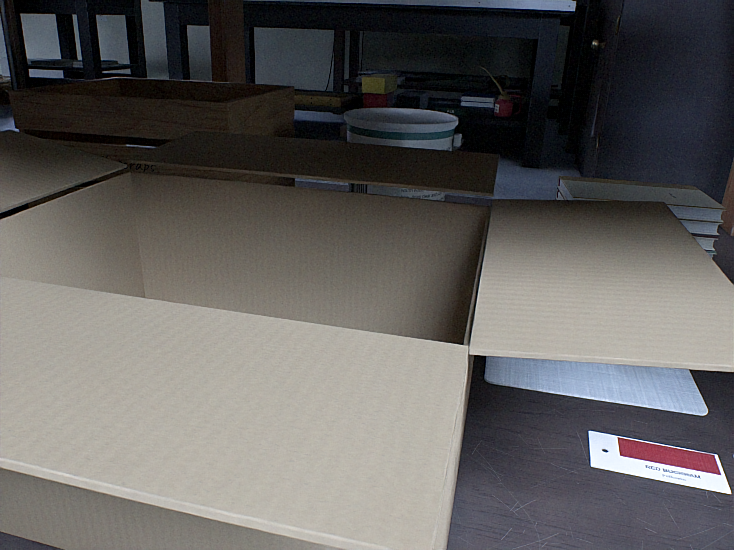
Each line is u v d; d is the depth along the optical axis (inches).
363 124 38.66
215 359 9.38
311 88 150.37
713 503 18.17
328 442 7.28
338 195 21.77
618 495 18.43
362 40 141.71
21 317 10.50
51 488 14.91
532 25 81.31
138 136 37.51
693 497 18.40
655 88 66.10
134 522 14.60
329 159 23.99
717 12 61.95
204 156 24.06
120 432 7.17
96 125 37.93
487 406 22.66
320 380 8.91
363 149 25.56
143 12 153.35
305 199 22.14
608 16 73.74
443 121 39.73
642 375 24.84
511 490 18.52
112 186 22.46
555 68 135.27
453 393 8.78
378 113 42.16
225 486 6.31
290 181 47.74
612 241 15.79
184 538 14.37
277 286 23.80
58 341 9.62
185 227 23.82
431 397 8.61
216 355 9.52
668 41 64.08
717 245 41.25
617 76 66.60
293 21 88.74
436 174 22.41
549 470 19.42
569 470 19.45
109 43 158.74
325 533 5.72
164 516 14.24
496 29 82.58
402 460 7.01
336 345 10.25
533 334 11.20
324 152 24.97
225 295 24.55
